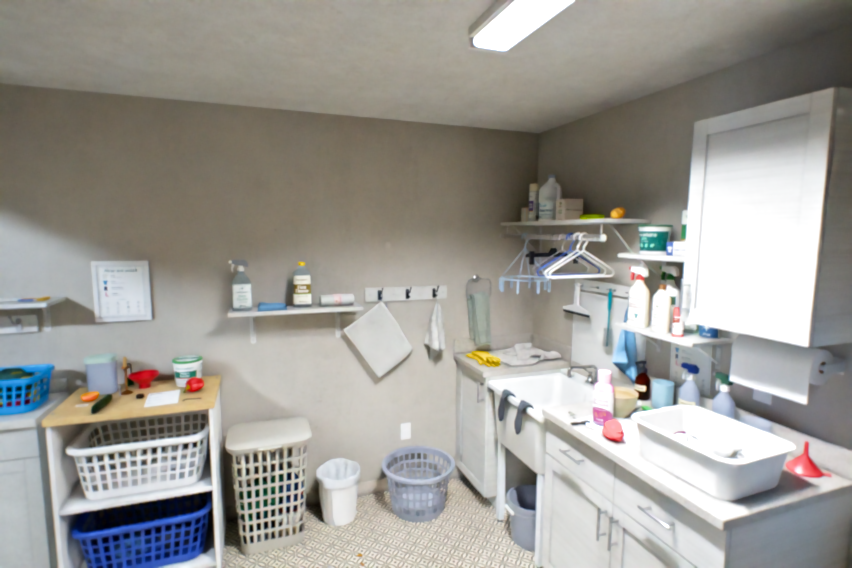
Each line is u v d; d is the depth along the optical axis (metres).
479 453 2.941
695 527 1.464
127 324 2.514
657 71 2.007
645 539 1.660
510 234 3.076
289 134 2.691
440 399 3.214
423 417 3.184
